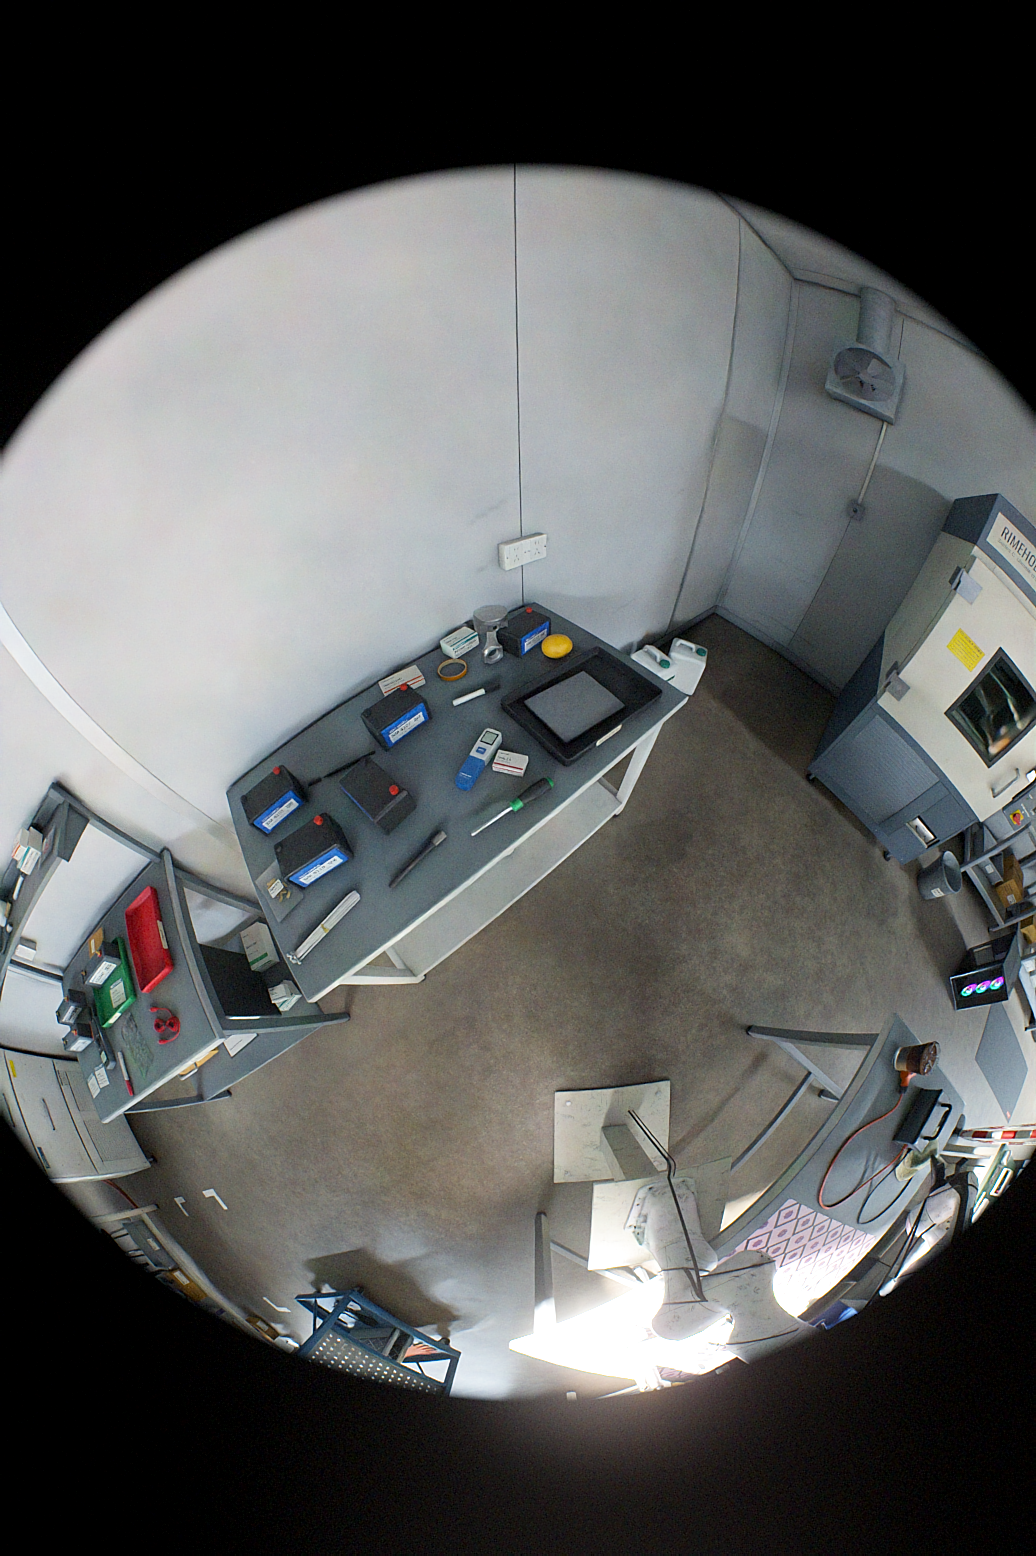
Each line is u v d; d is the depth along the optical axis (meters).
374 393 0.374
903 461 0.619
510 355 0.426
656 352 0.531
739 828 1.545
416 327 0.270
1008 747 0.494
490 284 0.211
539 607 1.152
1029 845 0.772
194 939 0.615
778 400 0.922
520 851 1.343
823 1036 0.650
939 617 0.602
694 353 0.558
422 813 0.742
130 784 0.516
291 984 0.984
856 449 0.815
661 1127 0.865
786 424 1.031
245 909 1.004
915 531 0.869
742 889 1.388
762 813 1.584
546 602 1.245
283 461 0.382
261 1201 0.464
